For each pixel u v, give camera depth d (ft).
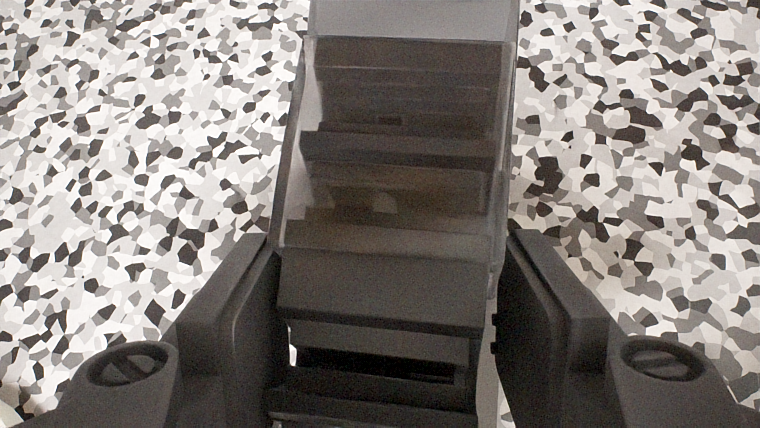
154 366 0.231
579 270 0.521
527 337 0.294
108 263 0.575
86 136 0.639
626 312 0.502
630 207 0.539
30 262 0.585
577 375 0.246
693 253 0.516
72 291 0.567
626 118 0.576
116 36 0.692
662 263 0.516
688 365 0.231
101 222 0.594
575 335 0.244
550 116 0.586
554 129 0.580
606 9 0.631
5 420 0.496
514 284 0.324
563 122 0.582
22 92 0.674
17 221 0.605
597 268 0.520
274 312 0.341
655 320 0.497
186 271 0.562
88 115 0.650
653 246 0.523
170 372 0.221
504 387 0.357
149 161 0.617
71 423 0.192
